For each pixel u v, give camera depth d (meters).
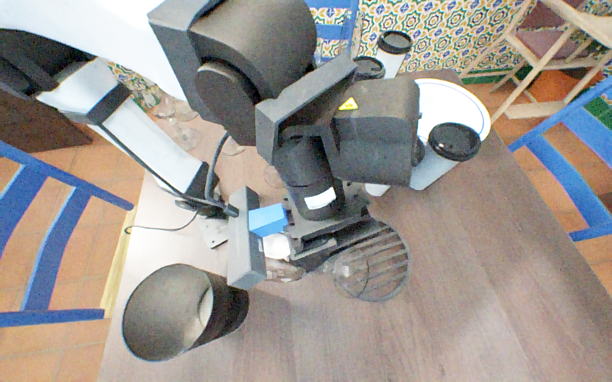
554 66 1.141
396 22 1.361
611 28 0.914
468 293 0.447
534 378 0.386
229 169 0.575
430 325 0.420
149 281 0.276
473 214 0.527
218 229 0.490
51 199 1.341
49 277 0.576
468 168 0.587
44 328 1.038
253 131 0.134
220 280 0.316
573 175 0.716
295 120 0.140
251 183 0.557
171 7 0.100
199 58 0.107
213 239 0.480
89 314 0.633
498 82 1.904
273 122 0.108
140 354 0.237
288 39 0.117
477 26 1.454
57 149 1.512
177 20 0.097
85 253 1.197
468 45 1.564
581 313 0.433
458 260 0.477
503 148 0.620
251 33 0.103
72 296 1.101
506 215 0.527
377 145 0.135
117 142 0.246
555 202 1.381
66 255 1.191
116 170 1.442
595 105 1.663
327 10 1.253
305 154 0.168
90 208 1.317
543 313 0.432
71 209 0.647
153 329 0.288
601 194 1.384
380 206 0.533
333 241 0.230
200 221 0.498
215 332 0.289
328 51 1.461
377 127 0.125
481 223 0.516
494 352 0.402
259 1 0.112
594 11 1.475
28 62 0.191
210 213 0.492
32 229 1.254
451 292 0.447
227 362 0.390
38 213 1.298
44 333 1.029
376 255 0.479
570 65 1.148
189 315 0.388
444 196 0.548
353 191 0.245
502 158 0.604
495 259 0.479
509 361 0.396
